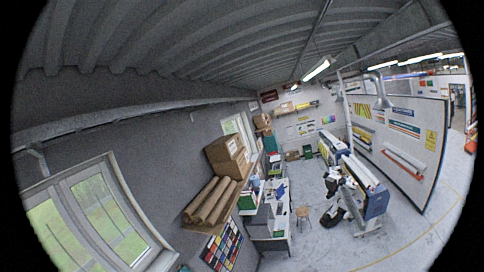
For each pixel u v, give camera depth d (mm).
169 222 857
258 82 3869
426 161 983
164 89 1229
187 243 906
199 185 1374
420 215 789
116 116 518
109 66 644
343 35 1271
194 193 1262
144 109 708
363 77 2143
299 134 6174
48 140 186
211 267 968
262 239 1880
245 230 1963
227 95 2841
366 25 926
